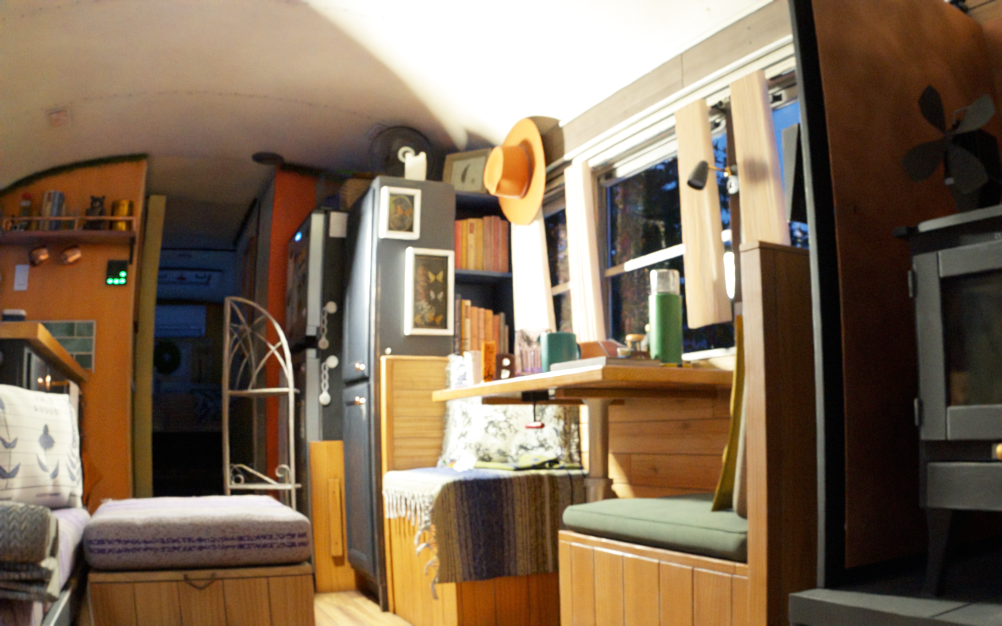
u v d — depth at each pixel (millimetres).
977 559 1186
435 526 2175
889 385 1073
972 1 1353
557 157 2725
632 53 2263
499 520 2272
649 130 2314
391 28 2325
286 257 3547
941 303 913
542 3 2140
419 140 3199
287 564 1524
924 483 957
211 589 1406
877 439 1056
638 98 2304
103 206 2964
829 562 1046
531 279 2862
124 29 1981
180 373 6886
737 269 2006
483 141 3072
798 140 1125
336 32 2328
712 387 1866
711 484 2106
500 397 2155
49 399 1459
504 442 2686
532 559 2318
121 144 2927
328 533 3062
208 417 5741
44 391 1854
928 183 1151
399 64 2575
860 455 1036
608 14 2133
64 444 1491
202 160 3377
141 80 2386
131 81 2367
